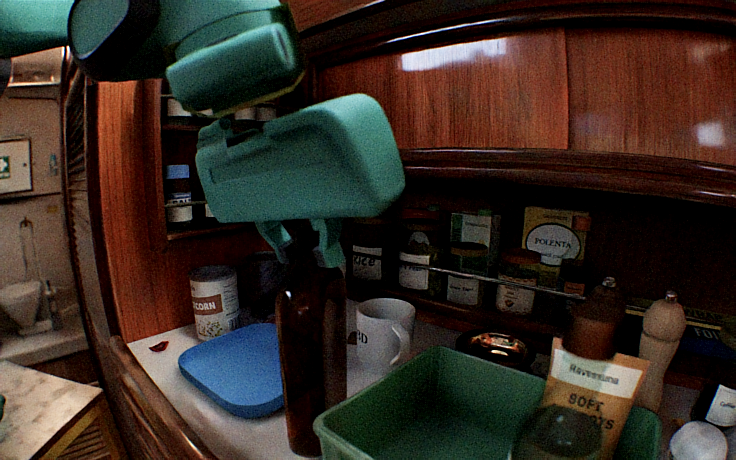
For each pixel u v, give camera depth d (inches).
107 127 16.88
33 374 23.15
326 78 26.90
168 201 19.26
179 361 16.33
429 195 34.70
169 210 19.37
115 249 18.39
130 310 19.49
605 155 14.39
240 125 22.18
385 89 23.50
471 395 12.90
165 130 17.59
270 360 18.71
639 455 7.78
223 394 15.35
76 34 7.43
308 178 8.92
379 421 11.63
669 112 12.75
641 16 11.46
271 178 9.78
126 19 6.99
